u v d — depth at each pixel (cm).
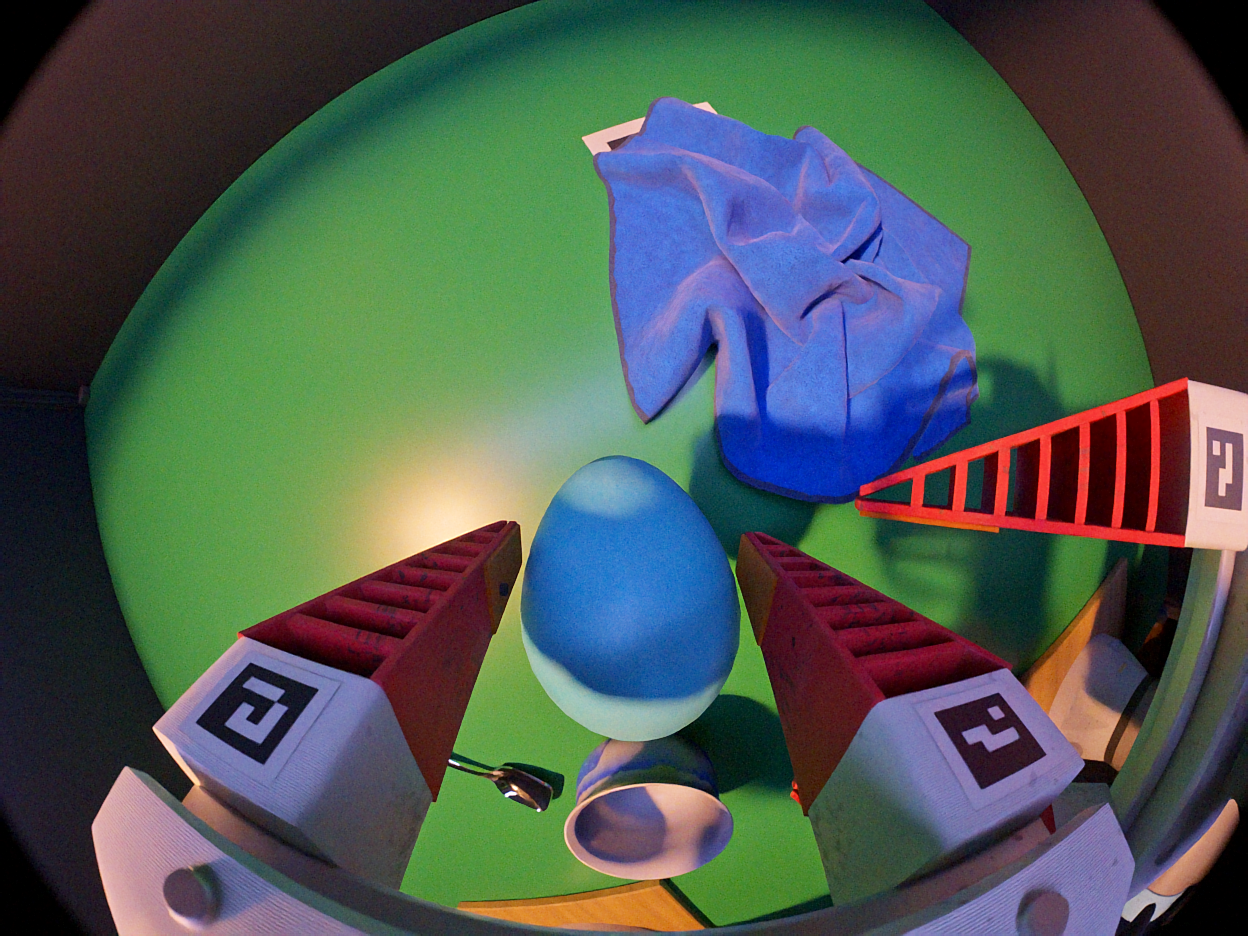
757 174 19.4
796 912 23.3
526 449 22.4
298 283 22.4
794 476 20.1
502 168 21.9
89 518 22.7
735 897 23.3
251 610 23.2
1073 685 19.3
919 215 21.1
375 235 22.2
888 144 21.1
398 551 22.7
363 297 22.3
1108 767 47.9
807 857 23.0
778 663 7.5
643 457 22.3
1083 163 17.4
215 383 22.8
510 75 21.6
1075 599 21.8
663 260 21.6
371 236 22.2
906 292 17.0
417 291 22.2
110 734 14.3
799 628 6.8
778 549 9.7
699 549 9.7
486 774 22.4
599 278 22.0
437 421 22.4
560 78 21.5
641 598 8.7
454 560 8.2
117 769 12.5
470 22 21.1
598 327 22.1
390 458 22.6
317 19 12.7
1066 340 21.2
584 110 21.6
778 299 19.0
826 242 18.5
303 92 19.0
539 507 22.5
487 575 8.3
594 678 8.5
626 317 21.7
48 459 16.3
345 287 22.3
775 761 22.7
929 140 20.9
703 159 18.7
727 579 10.0
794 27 20.8
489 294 22.2
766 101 21.3
